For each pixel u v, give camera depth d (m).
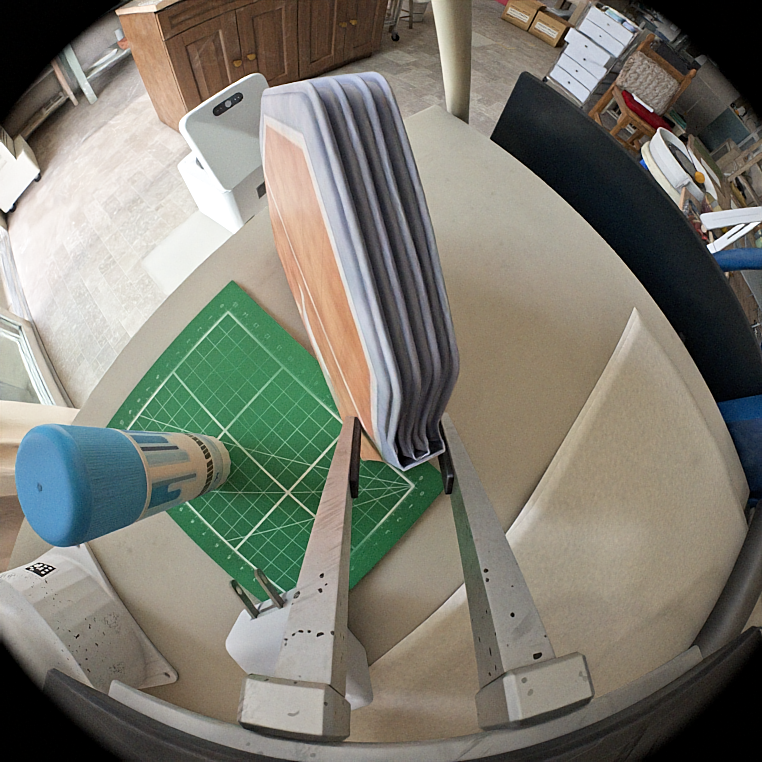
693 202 0.948
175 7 0.416
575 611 0.188
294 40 0.947
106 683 0.086
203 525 0.169
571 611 0.188
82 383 0.957
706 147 2.231
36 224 0.995
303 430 0.185
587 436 0.209
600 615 0.188
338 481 0.092
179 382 0.179
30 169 0.878
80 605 0.113
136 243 1.067
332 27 0.995
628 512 0.204
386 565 0.182
